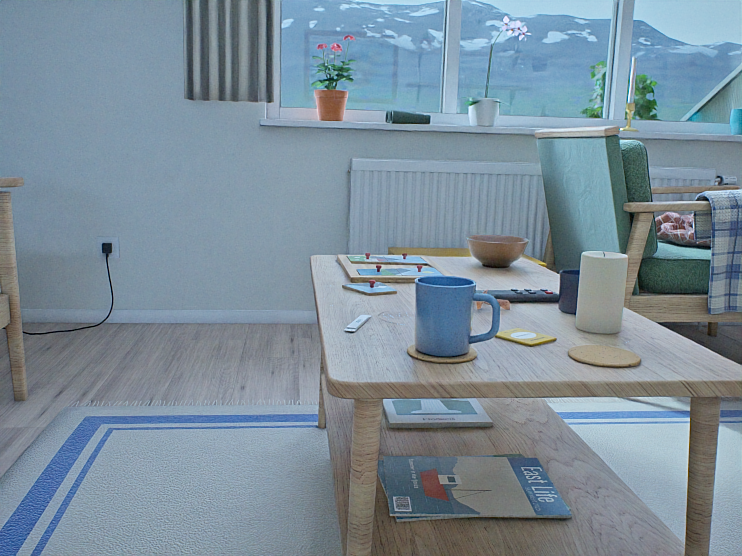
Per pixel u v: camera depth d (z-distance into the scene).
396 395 0.869
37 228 2.793
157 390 2.126
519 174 2.856
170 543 1.314
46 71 2.697
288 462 1.662
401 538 1.055
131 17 2.696
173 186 2.819
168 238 2.852
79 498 1.467
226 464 1.642
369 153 2.877
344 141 2.859
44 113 2.722
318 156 2.858
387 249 2.856
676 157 3.015
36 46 2.679
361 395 0.864
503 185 2.857
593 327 1.128
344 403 1.597
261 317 2.935
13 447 1.710
